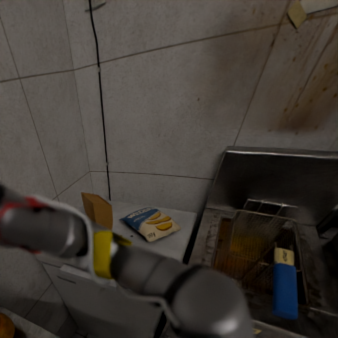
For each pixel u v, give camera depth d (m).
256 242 0.607
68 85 0.555
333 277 0.431
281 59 0.358
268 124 0.451
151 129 0.596
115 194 0.891
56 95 0.533
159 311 0.618
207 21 0.363
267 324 0.371
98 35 0.457
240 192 0.562
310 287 0.405
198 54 0.410
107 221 0.540
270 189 0.513
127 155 0.708
